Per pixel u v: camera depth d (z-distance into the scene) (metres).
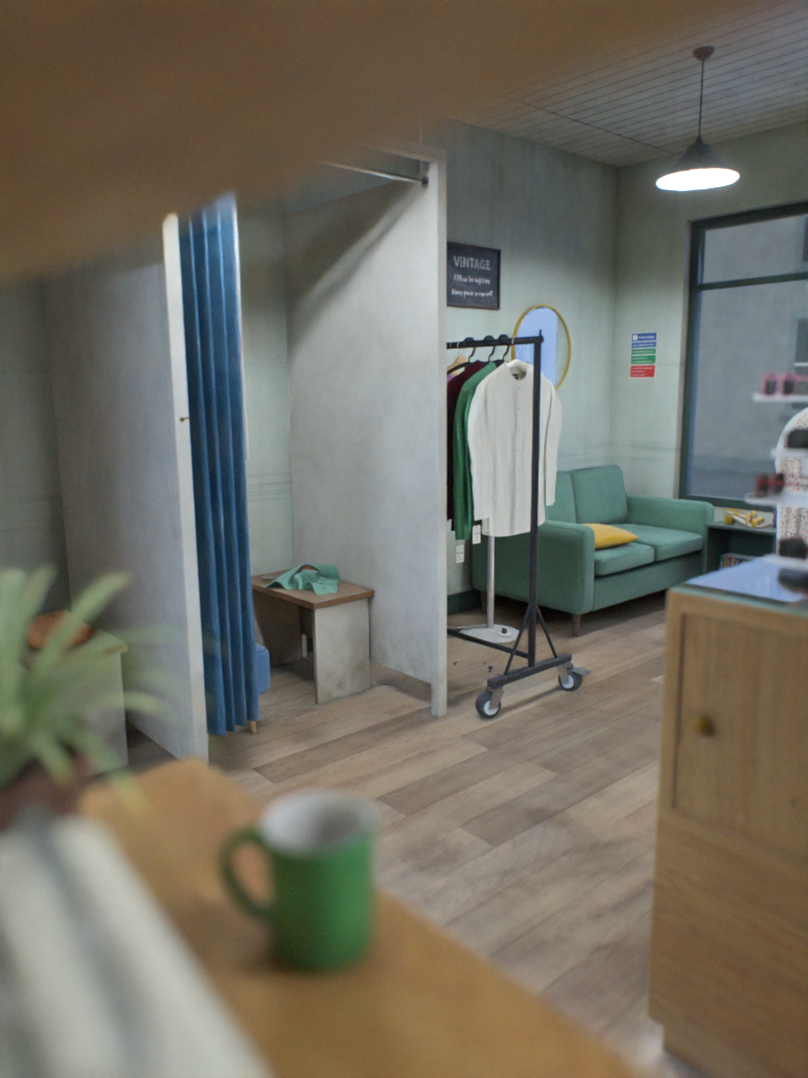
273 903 0.561
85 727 0.664
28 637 2.721
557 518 4.757
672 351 5.108
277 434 3.805
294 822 0.606
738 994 1.429
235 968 0.565
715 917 1.444
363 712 3.308
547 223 4.848
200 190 0.337
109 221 0.396
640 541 4.656
